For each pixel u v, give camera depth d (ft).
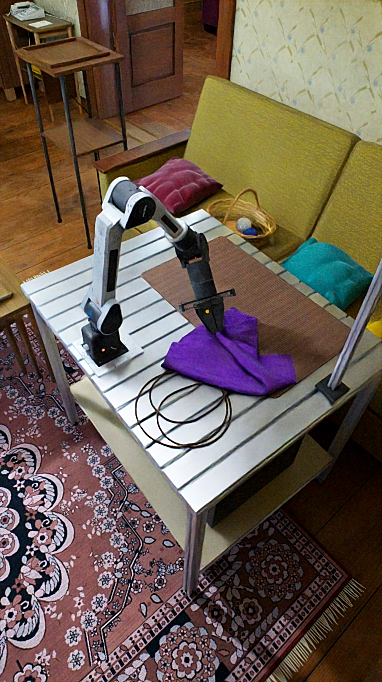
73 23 11.643
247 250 4.819
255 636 4.646
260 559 5.143
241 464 3.187
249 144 7.095
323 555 5.185
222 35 8.204
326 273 5.592
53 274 4.496
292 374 3.707
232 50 8.246
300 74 7.437
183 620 4.728
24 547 5.174
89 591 4.890
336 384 3.514
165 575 5.011
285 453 4.621
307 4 6.792
